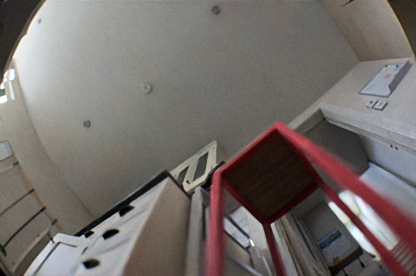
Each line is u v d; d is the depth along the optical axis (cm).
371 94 131.0
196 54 203.7
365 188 22.4
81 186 226.0
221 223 45.1
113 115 212.0
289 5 195.7
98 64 203.1
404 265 86.0
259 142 71.9
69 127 213.6
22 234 93.4
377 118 103.7
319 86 209.2
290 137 55.5
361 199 21.6
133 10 194.7
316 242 179.8
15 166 142.4
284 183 77.2
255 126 215.0
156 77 206.6
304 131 189.7
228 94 209.9
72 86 206.1
